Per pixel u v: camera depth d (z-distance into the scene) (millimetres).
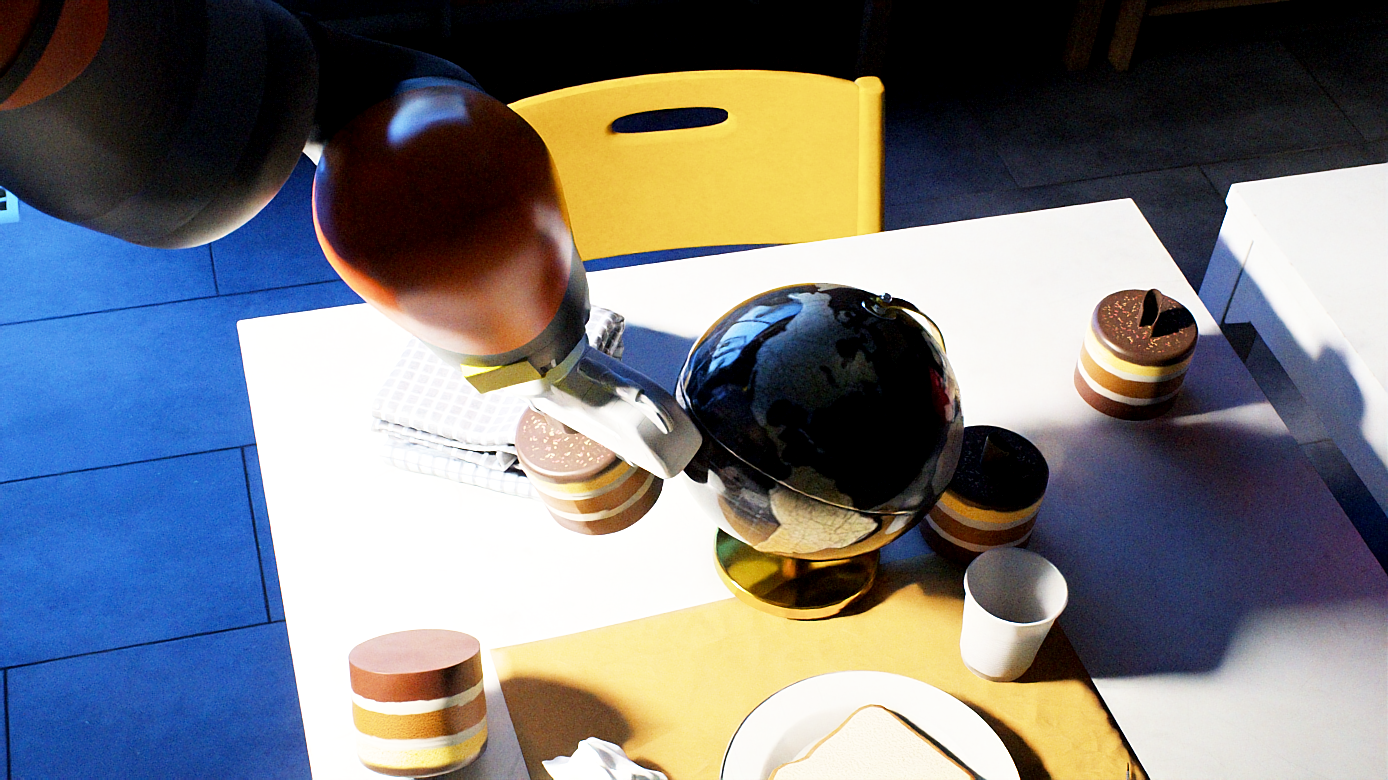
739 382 1219
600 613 1361
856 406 1202
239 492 2389
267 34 849
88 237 2710
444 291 963
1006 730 1309
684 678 1324
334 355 1530
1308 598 1407
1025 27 3214
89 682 2175
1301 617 1394
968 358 1568
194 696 2169
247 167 842
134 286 2643
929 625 1369
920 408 1221
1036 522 1445
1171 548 1434
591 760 1225
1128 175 2944
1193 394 1553
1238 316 1792
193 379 2523
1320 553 1439
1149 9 3065
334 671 1312
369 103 999
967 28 3202
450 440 1409
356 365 1523
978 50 3159
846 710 1296
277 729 2144
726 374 1228
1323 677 1356
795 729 1283
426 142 937
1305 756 1307
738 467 1221
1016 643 1291
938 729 1288
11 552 2301
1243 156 2994
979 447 1394
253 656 2213
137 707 2154
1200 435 1520
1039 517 1449
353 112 1002
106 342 2563
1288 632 1383
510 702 1301
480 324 1004
